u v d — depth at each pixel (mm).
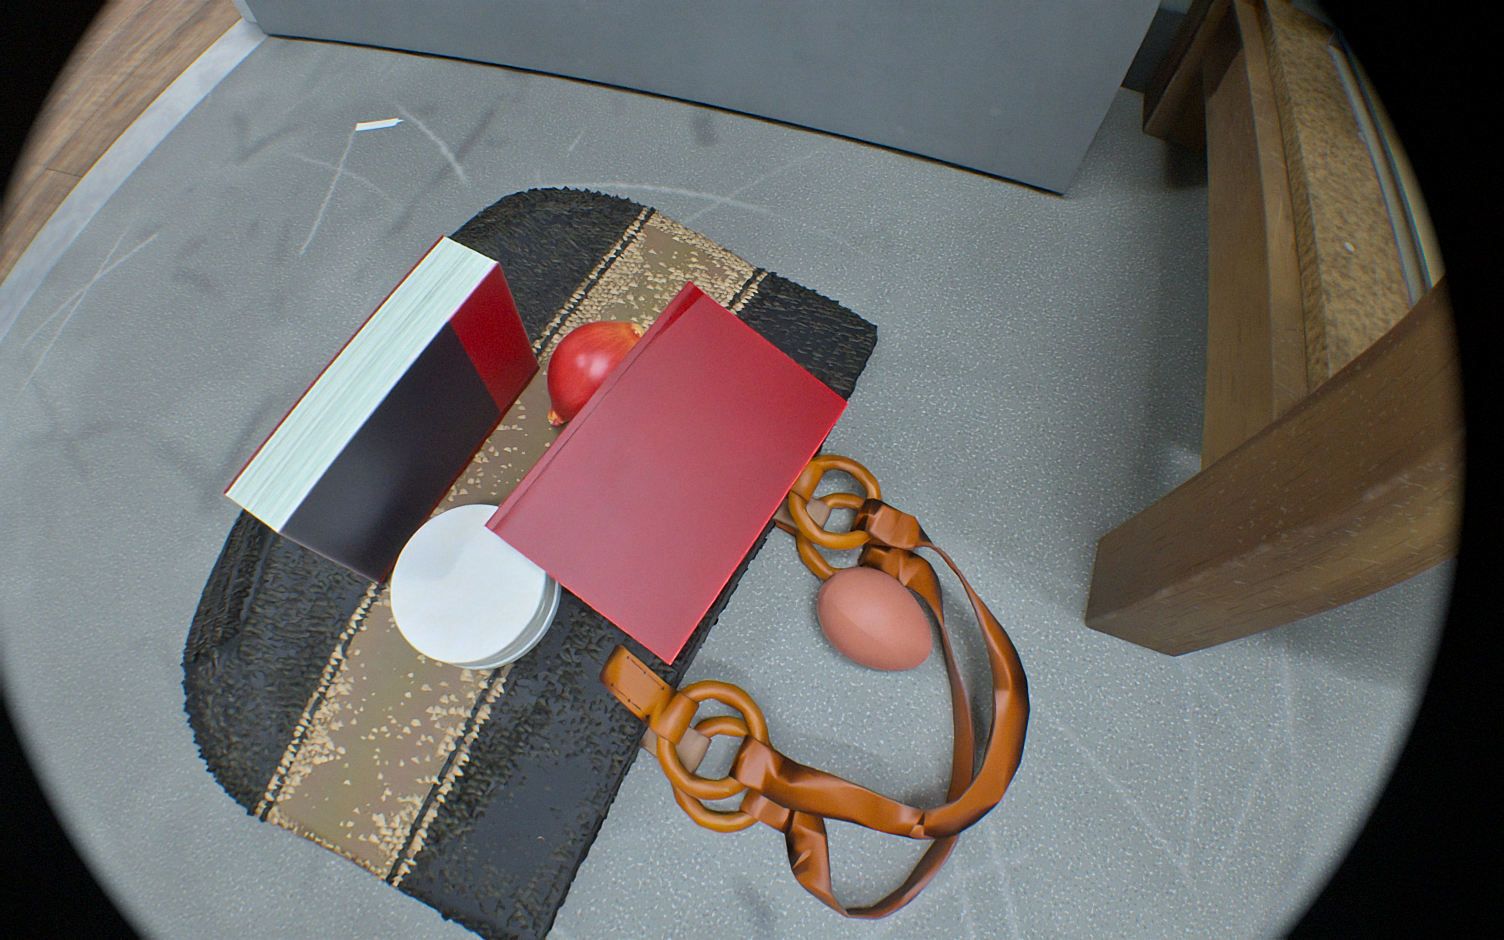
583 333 445
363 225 628
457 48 716
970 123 572
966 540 466
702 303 417
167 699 436
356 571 407
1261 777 384
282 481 335
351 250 614
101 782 408
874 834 388
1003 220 594
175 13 881
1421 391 192
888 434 505
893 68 555
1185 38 563
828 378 505
